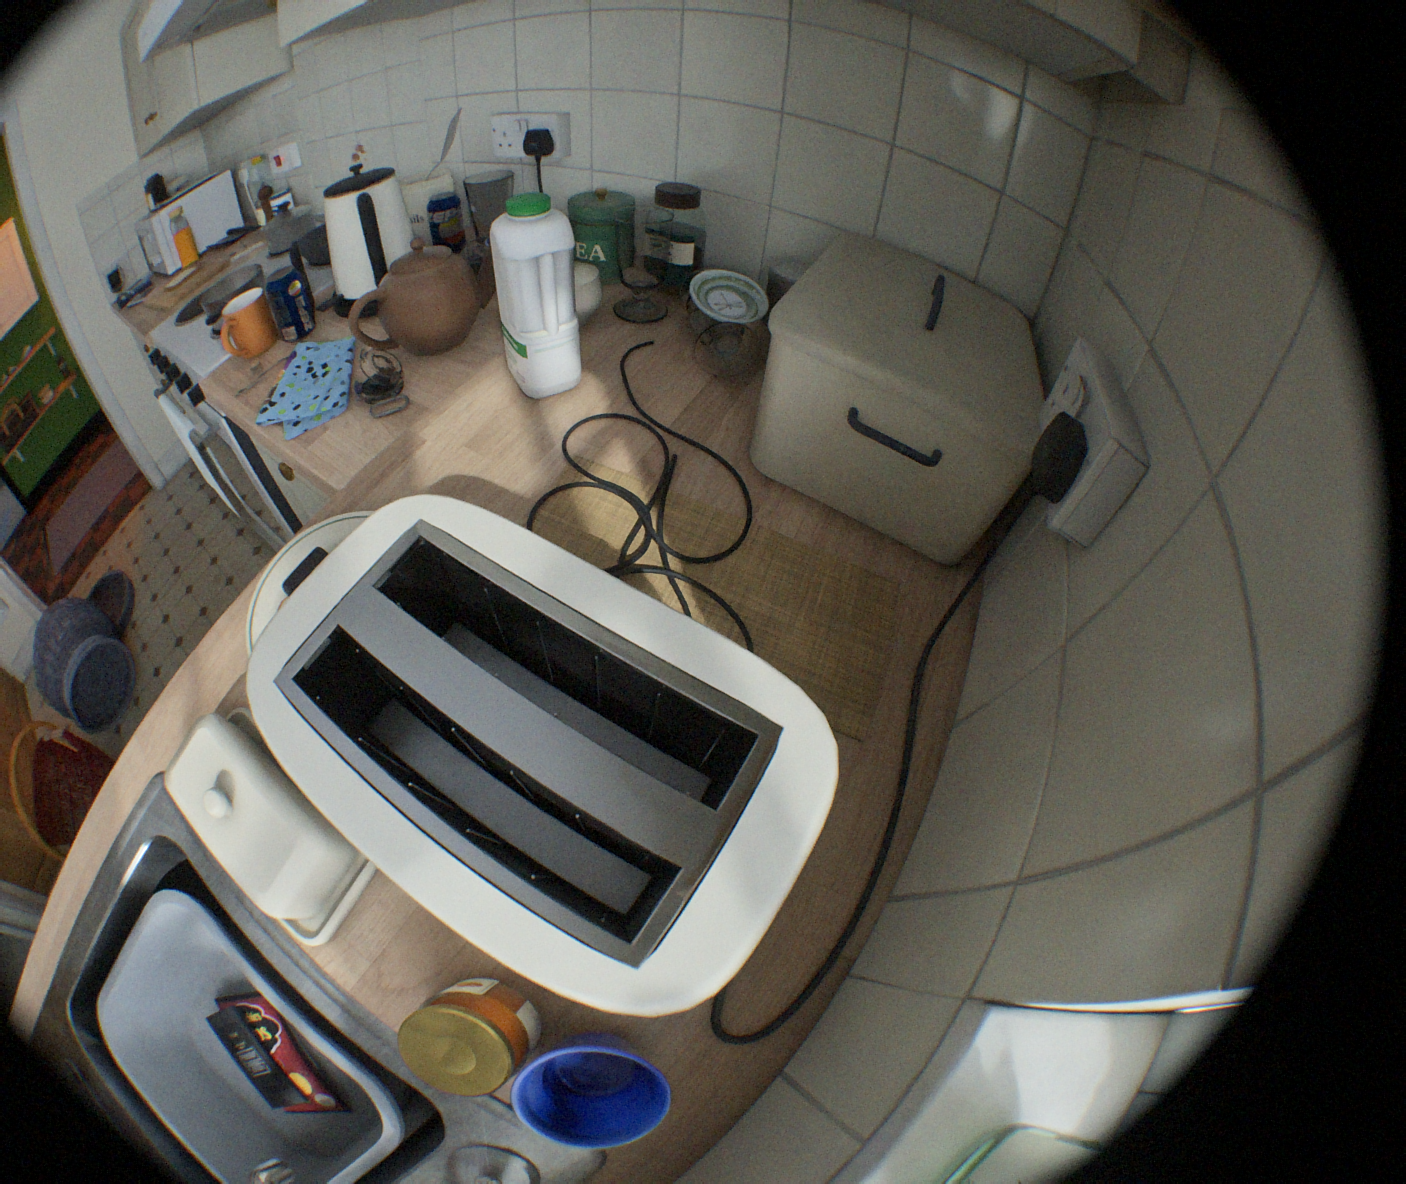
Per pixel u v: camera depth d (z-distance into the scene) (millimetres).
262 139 974
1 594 940
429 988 249
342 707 229
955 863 232
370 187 579
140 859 256
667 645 206
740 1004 248
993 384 366
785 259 679
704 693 193
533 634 239
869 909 283
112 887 221
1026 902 142
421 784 251
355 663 227
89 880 214
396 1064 201
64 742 798
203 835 240
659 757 246
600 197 670
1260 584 69
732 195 644
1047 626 271
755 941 143
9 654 999
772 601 434
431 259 555
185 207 981
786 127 518
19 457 1467
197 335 766
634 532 468
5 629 973
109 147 687
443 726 243
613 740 251
